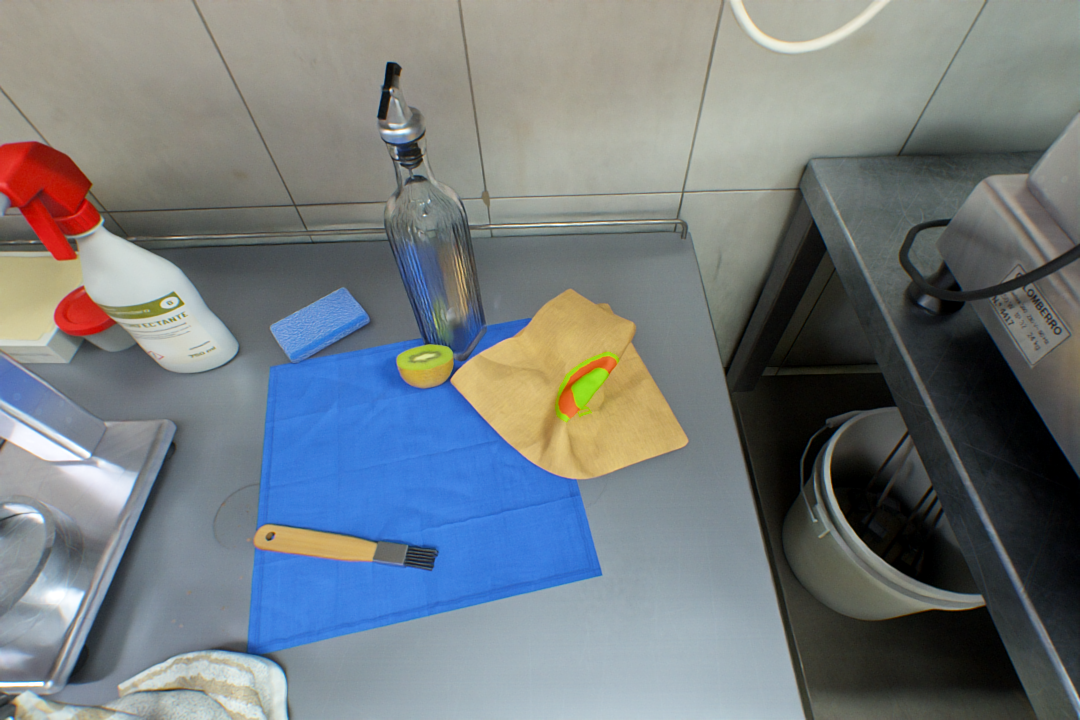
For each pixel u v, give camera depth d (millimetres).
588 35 547
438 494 525
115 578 491
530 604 466
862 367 1026
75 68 571
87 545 479
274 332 629
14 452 535
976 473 420
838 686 708
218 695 406
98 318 599
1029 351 396
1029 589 371
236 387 607
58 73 575
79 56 561
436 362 566
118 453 530
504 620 460
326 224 741
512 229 751
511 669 438
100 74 576
